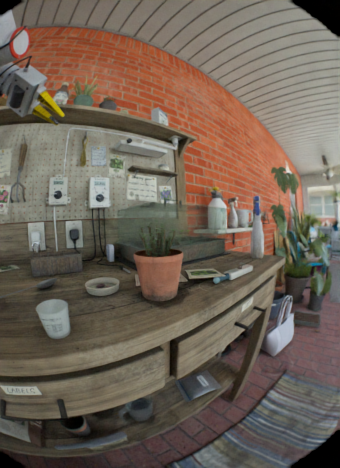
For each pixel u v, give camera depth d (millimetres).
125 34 634
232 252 672
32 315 184
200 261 549
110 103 579
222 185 1217
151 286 261
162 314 223
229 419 401
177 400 470
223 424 378
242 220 1155
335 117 944
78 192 629
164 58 881
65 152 577
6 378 84
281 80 907
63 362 119
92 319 203
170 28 587
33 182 519
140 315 221
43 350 120
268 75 924
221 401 550
